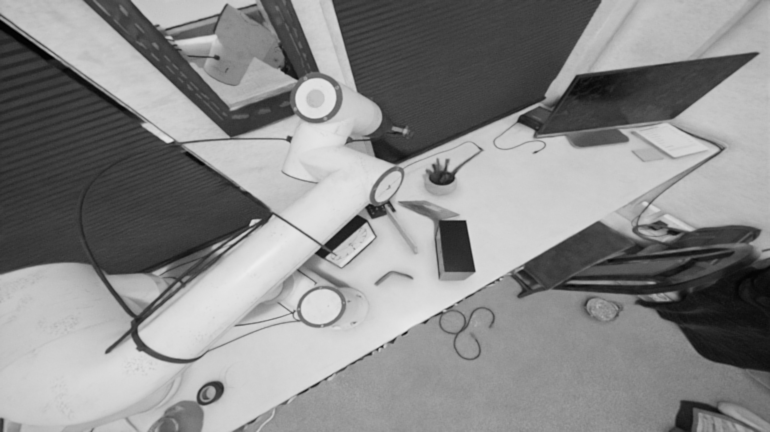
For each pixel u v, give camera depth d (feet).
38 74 1.223
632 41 3.059
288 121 1.971
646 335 4.304
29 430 1.605
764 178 3.181
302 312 1.925
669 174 3.076
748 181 3.314
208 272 0.897
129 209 2.072
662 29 2.804
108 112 1.471
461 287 2.562
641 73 2.561
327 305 1.936
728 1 2.364
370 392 4.234
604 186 3.070
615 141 3.410
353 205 1.081
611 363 4.136
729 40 2.709
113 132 1.569
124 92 1.349
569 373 4.116
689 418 3.686
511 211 3.002
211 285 0.853
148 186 1.989
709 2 2.450
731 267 2.037
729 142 3.216
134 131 1.621
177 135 1.664
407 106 2.608
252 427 4.125
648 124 3.346
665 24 2.763
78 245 2.134
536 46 2.782
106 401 0.714
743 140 3.109
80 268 1.039
